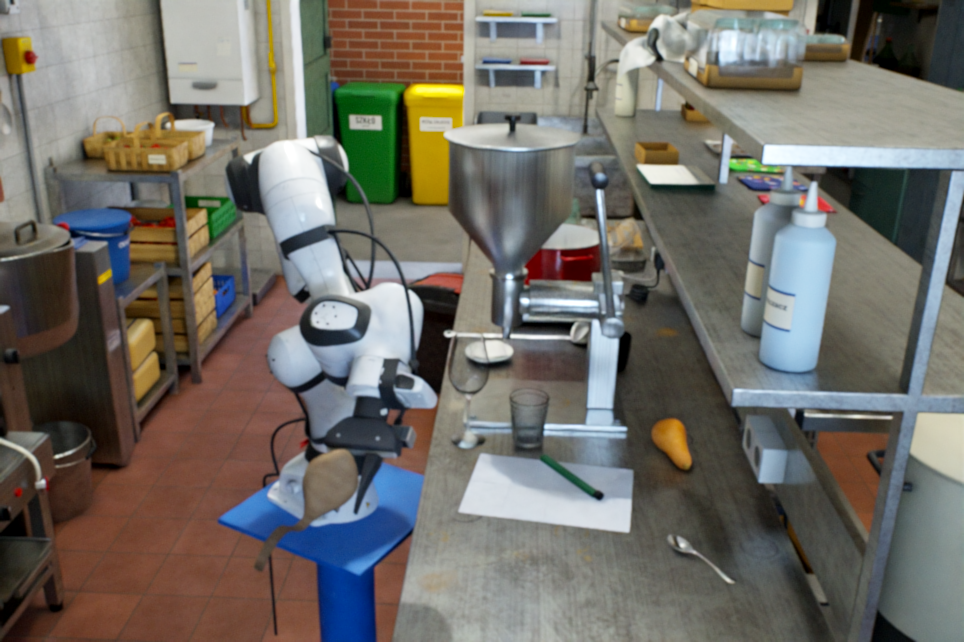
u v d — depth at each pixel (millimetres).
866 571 1229
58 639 2564
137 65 4683
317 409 1690
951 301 1439
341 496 1259
